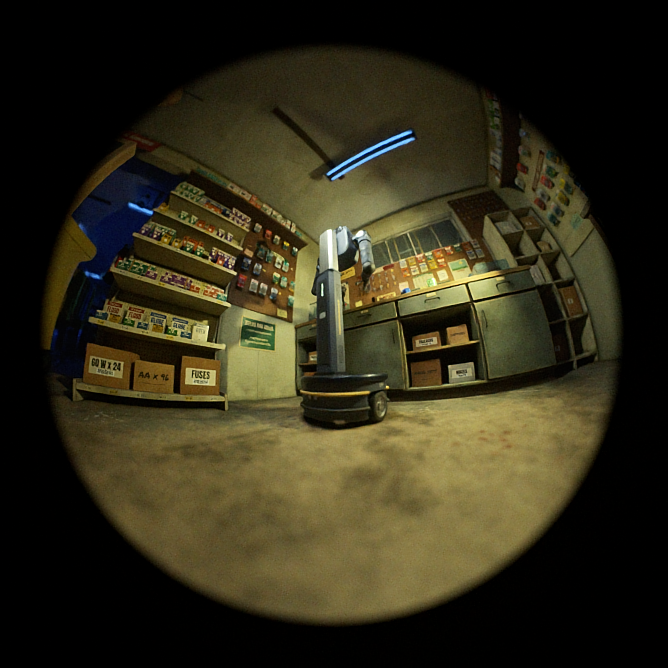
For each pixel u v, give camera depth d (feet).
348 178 5.333
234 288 4.785
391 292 6.552
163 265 2.794
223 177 4.257
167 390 2.063
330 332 2.866
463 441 1.122
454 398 3.098
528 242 2.420
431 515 0.428
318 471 1.062
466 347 3.810
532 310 2.020
